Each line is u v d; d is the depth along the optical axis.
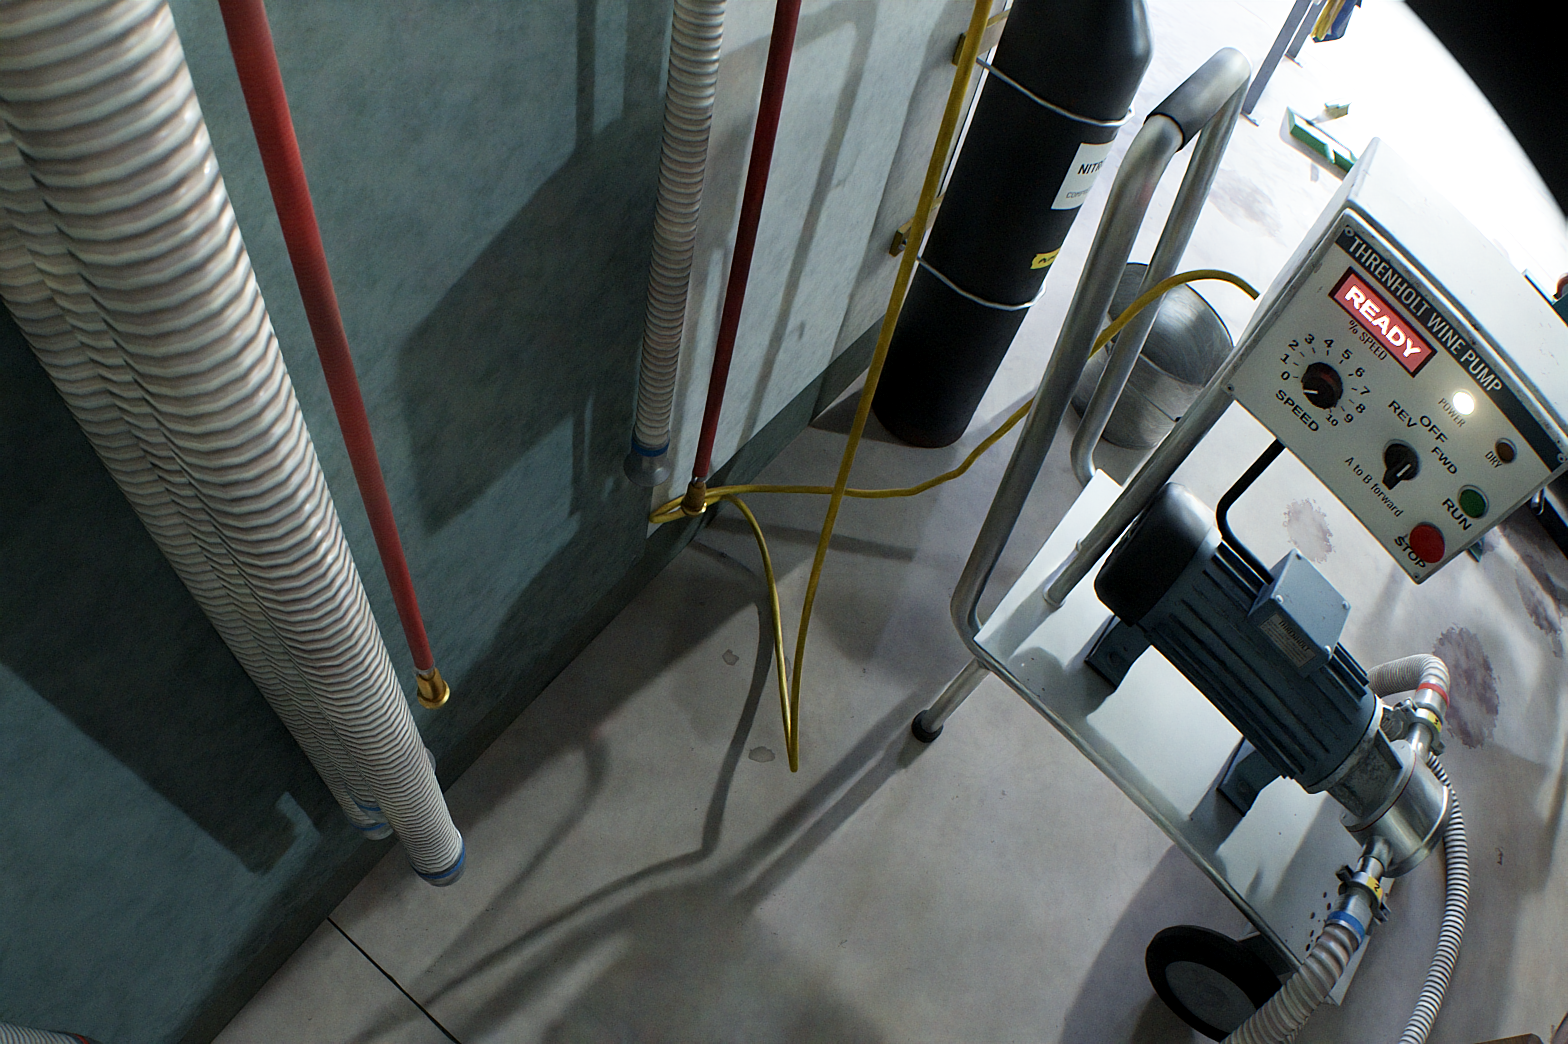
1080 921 1.393
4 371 0.404
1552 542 1.604
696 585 1.527
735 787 1.447
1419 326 0.486
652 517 1.291
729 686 1.485
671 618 1.513
